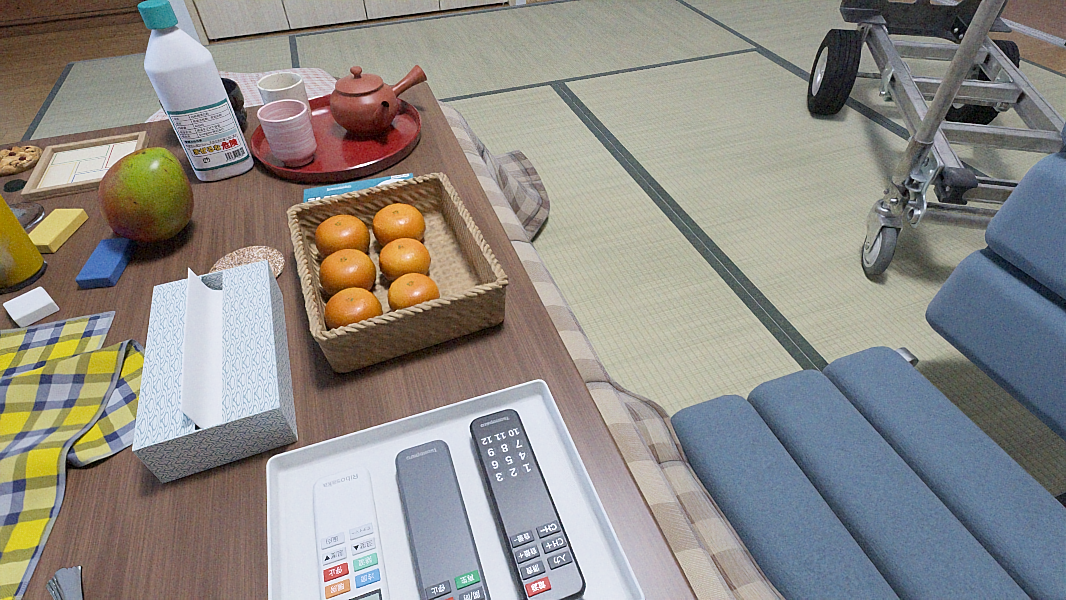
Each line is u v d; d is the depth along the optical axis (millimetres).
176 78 758
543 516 458
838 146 1730
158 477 501
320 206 709
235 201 827
